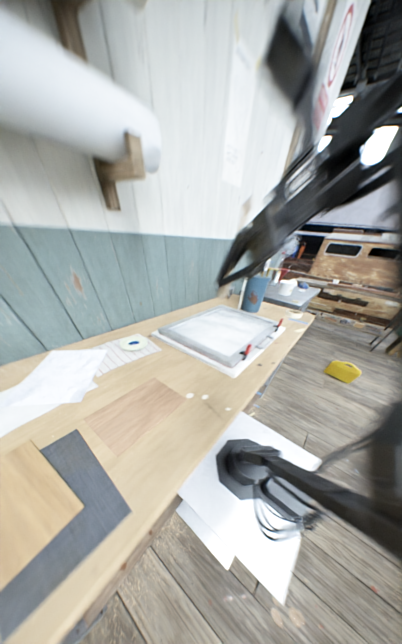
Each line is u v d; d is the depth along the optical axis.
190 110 0.540
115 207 0.496
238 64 0.577
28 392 0.427
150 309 0.815
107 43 0.368
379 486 0.106
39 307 0.501
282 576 0.344
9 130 0.333
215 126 0.622
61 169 0.405
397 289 0.118
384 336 2.470
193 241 0.806
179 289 0.894
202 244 0.859
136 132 0.375
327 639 0.692
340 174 0.138
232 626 0.699
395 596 0.791
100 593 0.628
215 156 0.679
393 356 2.594
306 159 0.142
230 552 0.853
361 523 0.121
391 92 0.100
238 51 0.558
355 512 0.143
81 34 0.325
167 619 0.700
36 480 0.280
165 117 0.502
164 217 0.646
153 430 0.373
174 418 0.401
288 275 4.073
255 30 0.565
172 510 0.829
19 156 0.355
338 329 3.271
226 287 0.256
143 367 0.538
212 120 0.604
